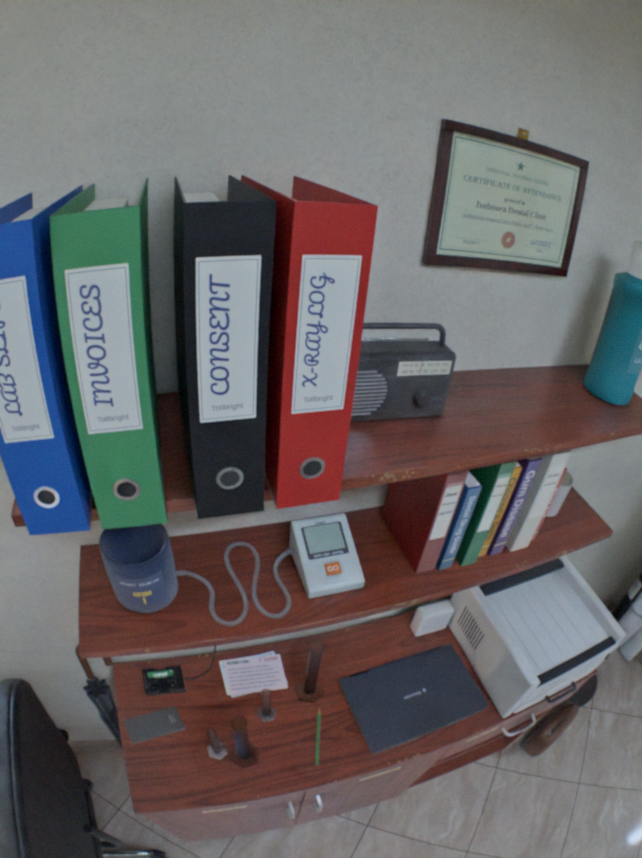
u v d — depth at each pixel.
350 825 1.287
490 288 0.828
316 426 0.507
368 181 0.659
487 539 0.905
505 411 0.790
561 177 0.727
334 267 0.417
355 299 0.440
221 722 0.993
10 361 0.364
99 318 0.375
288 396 0.477
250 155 0.590
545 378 0.921
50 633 0.980
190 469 0.573
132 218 0.339
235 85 0.526
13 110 0.439
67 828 0.581
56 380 0.406
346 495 1.000
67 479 0.447
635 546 1.807
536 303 0.878
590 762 1.436
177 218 0.471
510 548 0.944
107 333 0.384
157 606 0.754
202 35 0.469
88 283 0.355
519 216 0.752
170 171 0.569
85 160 0.520
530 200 0.739
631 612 1.420
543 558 0.932
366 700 1.057
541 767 1.456
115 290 0.367
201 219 0.358
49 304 0.384
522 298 0.861
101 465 0.452
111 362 0.399
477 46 0.563
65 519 0.472
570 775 1.399
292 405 0.483
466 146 0.655
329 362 0.469
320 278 0.419
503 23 0.542
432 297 0.803
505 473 0.785
